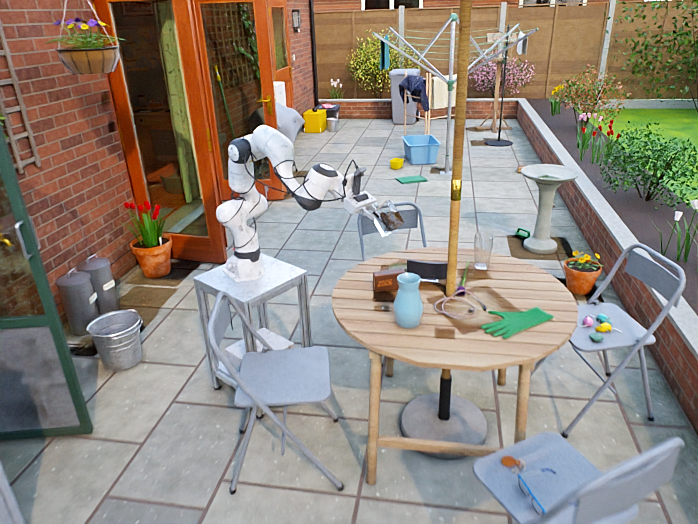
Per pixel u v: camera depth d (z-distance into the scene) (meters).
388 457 2.375
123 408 2.726
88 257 3.709
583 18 9.500
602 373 2.868
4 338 2.314
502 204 5.353
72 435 2.563
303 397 2.070
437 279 2.360
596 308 2.607
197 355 3.132
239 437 2.515
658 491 2.170
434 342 1.917
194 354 3.142
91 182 3.706
